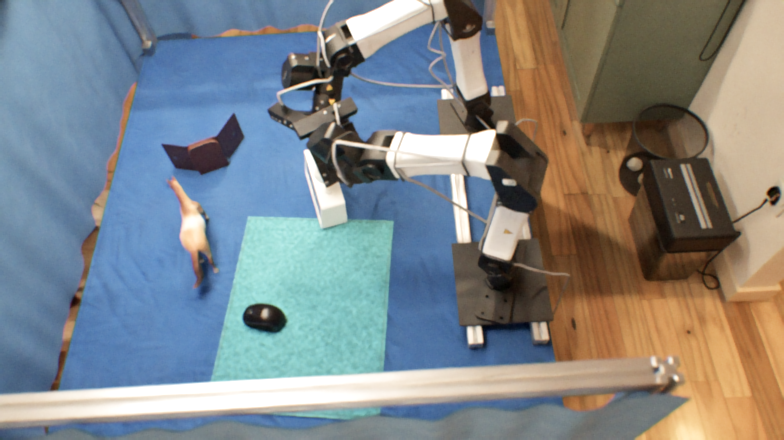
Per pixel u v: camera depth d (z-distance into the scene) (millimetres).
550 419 673
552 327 2043
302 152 1536
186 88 1669
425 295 1315
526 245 1331
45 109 1275
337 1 1703
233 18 1751
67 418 635
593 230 2237
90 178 1438
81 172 1404
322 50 1141
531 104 2575
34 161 1217
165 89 1669
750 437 1836
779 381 1923
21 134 1201
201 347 1269
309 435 644
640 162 2347
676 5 1880
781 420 1859
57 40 1325
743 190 1953
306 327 1280
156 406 638
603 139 2462
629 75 2136
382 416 628
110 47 1562
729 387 1918
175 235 1417
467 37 1189
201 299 1327
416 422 633
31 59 1241
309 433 637
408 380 644
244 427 647
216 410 636
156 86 1677
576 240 2217
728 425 1857
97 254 1397
